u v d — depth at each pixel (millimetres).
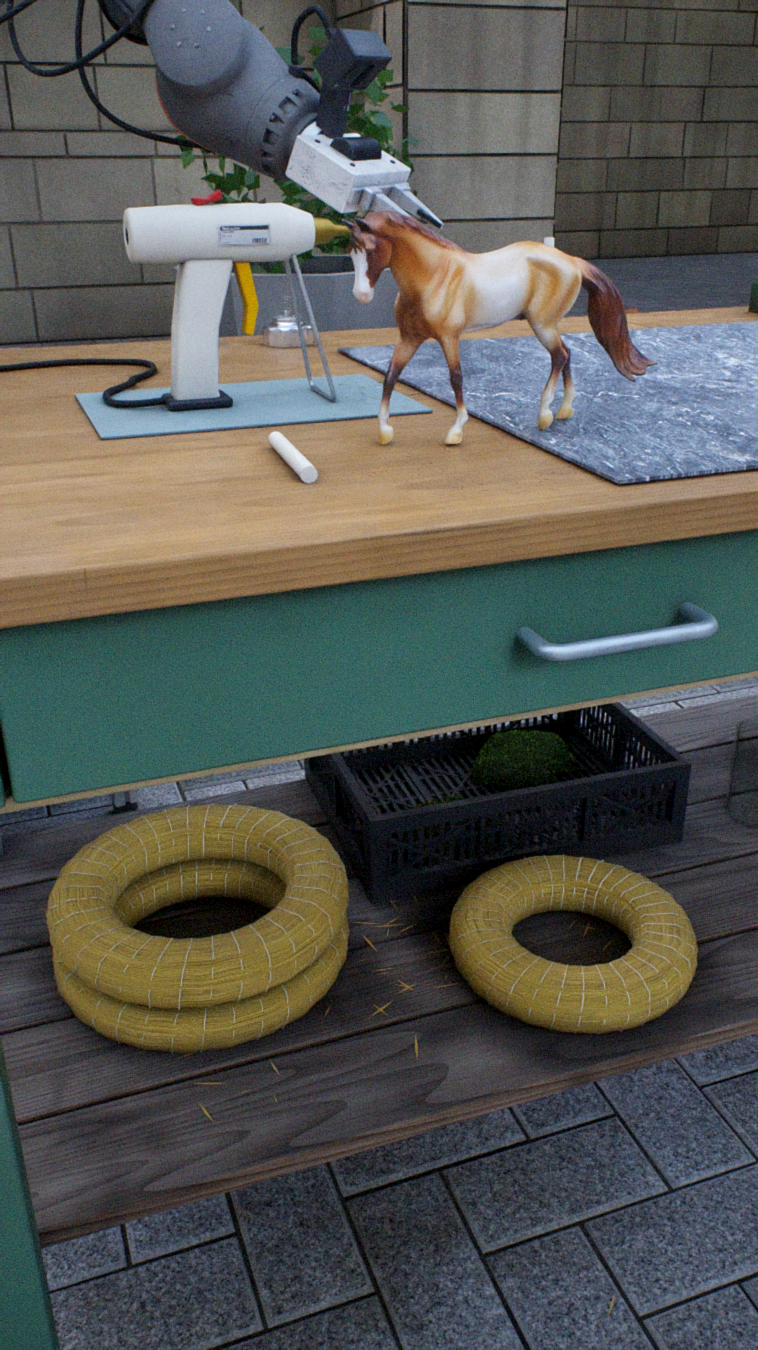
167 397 890
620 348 799
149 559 568
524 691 722
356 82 1136
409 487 687
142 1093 1005
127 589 569
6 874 1313
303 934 1054
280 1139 957
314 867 1142
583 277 778
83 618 600
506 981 1070
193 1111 986
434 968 1156
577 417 845
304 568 598
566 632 715
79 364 1091
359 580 613
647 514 661
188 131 1206
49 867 1325
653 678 756
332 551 600
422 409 882
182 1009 1031
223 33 1128
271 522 623
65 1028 1081
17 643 593
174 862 1225
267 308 4516
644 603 727
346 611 654
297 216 858
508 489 681
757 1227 1131
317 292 4475
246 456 760
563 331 1283
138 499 666
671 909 1162
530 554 644
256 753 671
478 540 629
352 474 716
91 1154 945
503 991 1070
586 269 778
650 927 1136
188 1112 985
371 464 738
